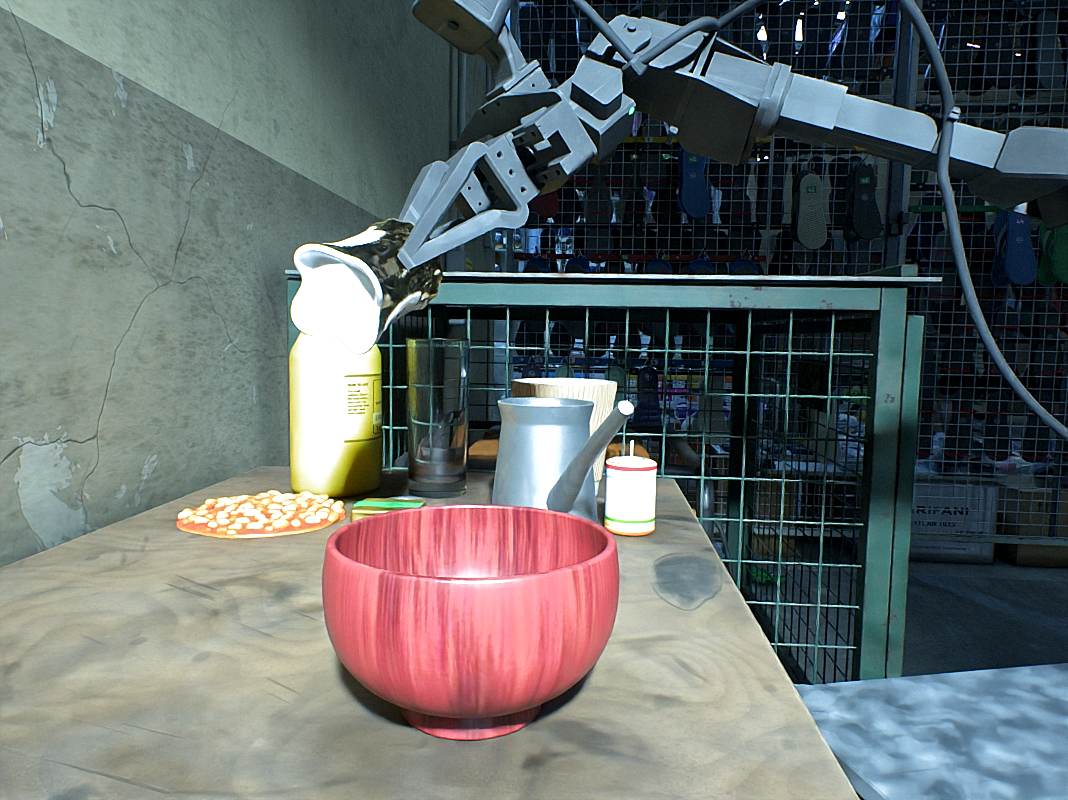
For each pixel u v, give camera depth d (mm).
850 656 2283
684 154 2966
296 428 715
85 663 355
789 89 479
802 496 3938
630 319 1793
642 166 3142
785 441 925
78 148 606
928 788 516
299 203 1056
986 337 476
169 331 740
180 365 761
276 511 613
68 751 282
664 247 3165
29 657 361
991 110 3018
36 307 564
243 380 899
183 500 695
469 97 2429
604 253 3188
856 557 3325
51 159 576
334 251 423
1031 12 3002
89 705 316
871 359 917
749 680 349
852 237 3042
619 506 594
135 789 259
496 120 482
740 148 521
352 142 1278
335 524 617
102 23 632
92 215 624
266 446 967
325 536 580
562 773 272
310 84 1087
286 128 1006
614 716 314
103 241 638
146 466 707
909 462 909
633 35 491
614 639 393
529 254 3180
